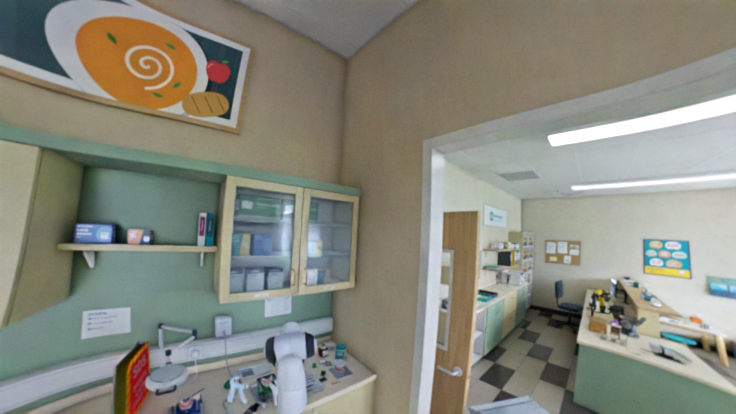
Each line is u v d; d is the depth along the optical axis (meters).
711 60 0.531
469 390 2.446
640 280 3.857
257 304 1.556
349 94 2.019
